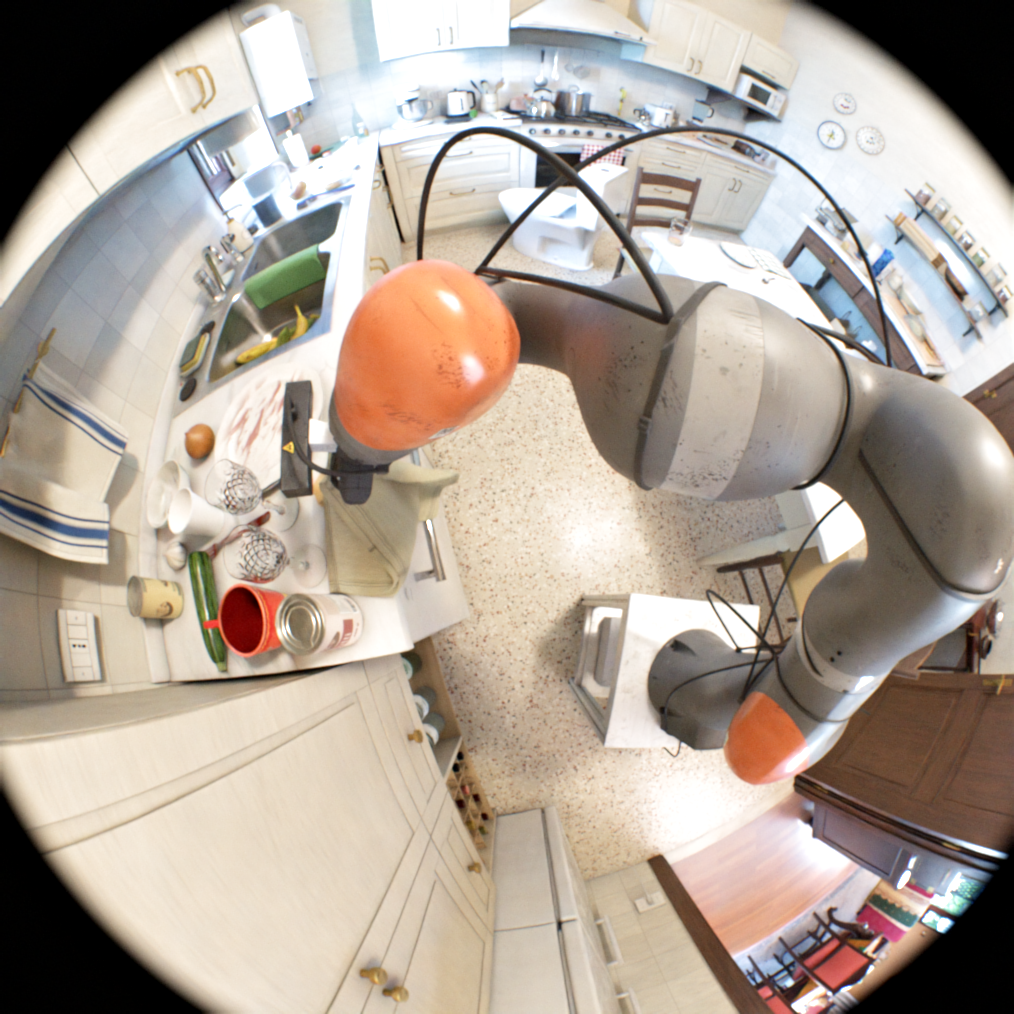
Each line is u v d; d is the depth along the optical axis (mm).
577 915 444
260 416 478
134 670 283
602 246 1870
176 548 395
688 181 875
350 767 380
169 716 143
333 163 754
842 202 914
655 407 137
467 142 1153
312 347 529
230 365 611
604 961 392
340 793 324
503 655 1251
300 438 275
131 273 255
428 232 1824
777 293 814
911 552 106
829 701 213
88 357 206
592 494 1414
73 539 181
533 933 394
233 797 161
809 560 903
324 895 167
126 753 77
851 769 763
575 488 1419
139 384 382
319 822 251
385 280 144
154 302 373
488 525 1372
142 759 89
